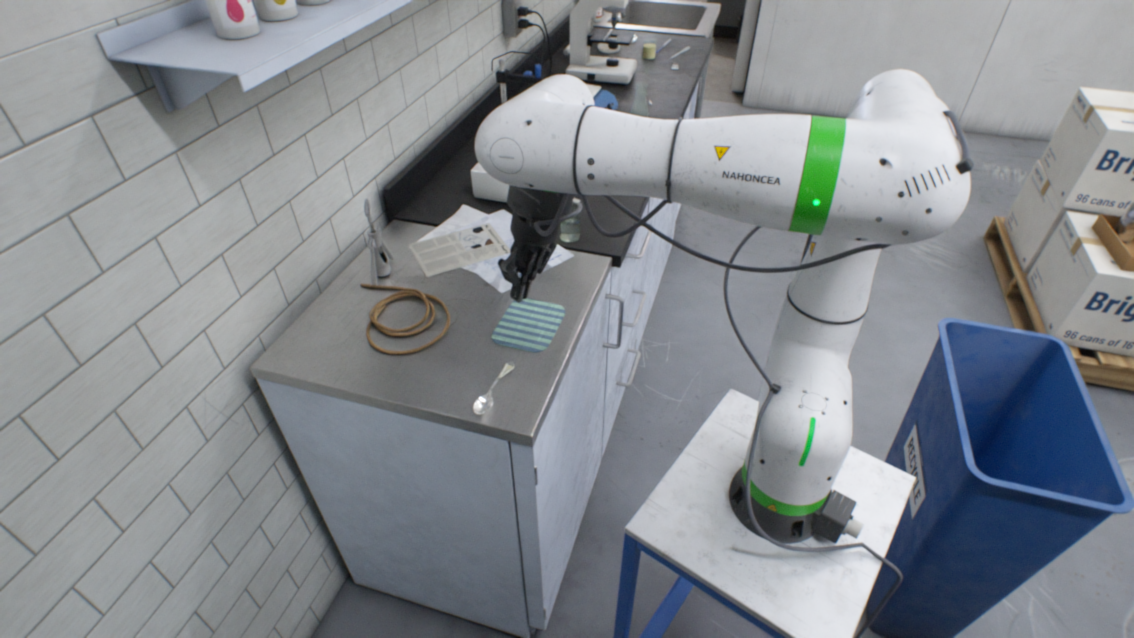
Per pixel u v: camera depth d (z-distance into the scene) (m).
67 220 0.861
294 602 1.583
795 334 0.986
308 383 1.179
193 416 1.146
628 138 0.693
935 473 1.391
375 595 1.781
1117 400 2.334
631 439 2.199
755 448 0.944
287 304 1.335
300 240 1.335
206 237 1.094
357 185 1.493
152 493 1.091
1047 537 1.237
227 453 1.249
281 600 1.527
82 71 0.842
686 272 2.937
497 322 1.299
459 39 1.837
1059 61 3.703
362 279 1.410
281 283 1.304
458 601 1.645
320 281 1.428
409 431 1.181
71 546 0.963
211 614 1.296
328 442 1.302
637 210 1.632
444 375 1.184
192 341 1.110
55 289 0.864
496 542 1.366
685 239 3.146
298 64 1.227
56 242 0.853
